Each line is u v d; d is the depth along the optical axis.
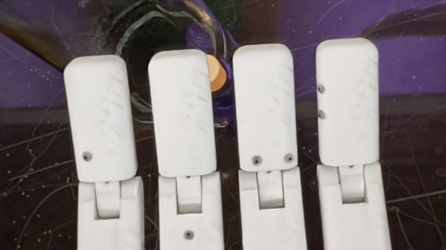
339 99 0.170
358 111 0.171
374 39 0.357
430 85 0.340
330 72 0.169
